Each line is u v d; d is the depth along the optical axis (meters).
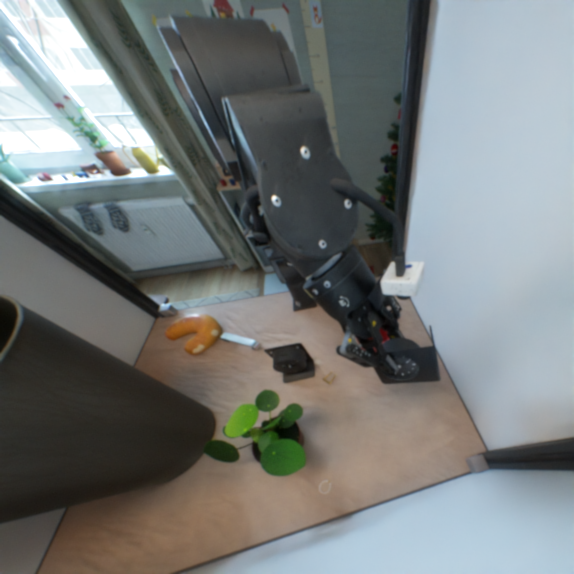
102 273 0.465
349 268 0.183
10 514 0.198
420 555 0.134
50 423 0.200
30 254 0.378
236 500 0.359
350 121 1.569
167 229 1.746
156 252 1.864
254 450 0.346
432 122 0.348
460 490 0.278
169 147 1.355
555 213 0.196
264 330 0.576
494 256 0.281
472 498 0.224
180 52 0.102
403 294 0.179
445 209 0.367
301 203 0.109
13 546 0.296
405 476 0.380
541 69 0.182
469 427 0.429
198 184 1.535
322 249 0.123
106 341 0.465
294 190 0.105
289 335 0.566
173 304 1.848
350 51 1.311
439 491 0.315
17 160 1.403
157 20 1.073
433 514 0.211
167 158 1.347
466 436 0.419
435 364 0.276
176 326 0.539
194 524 0.341
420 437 0.418
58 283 0.407
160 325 0.585
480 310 0.335
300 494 0.364
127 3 1.020
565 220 0.190
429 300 0.519
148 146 1.513
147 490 0.367
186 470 0.380
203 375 0.496
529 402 0.278
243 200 1.762
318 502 0.358
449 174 0.335
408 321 0.596
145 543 0.327
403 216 0.538
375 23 1.253
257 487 0.370
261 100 0.088
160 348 0.540
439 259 0.426
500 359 0.315
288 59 0.119
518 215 0.234
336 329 0.579
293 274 0.522
